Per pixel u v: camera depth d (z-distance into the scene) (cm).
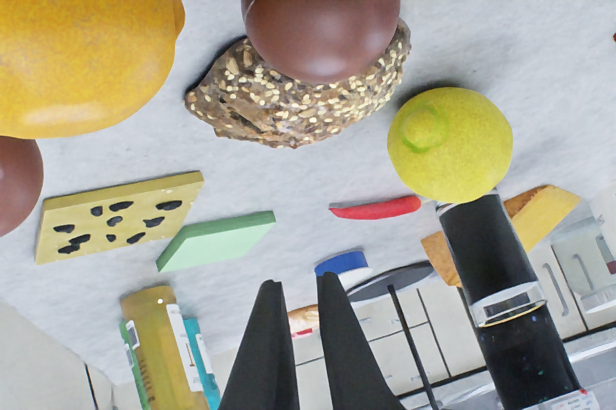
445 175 55.9
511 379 113.6
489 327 115.6
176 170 57.7
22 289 70.1
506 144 57.4
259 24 35.3
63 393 240.3
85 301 79.0
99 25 29.0
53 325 83.0
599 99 73.2
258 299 12.8
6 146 38.9
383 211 78.9
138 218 61.1
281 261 88.6
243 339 12.1
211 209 67.1
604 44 61.9
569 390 112.2
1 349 243.2
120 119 32.4
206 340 113.7
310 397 242.4
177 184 58.0
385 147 66.9
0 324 245.2
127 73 30.2
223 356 244.8
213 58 45.4
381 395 10.7
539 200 96.9
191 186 58.8
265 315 12.5
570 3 53.6
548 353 113.3
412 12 47.9
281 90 44.2
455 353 247.3
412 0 46.6
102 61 29.4
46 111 29.7
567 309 248.2
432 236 99.4
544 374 112.2
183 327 81.6
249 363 11.6
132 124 49.4
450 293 252.3
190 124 51.9
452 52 54.6
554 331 115.6
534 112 70.8
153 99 47.5
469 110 55.7
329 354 11.6
